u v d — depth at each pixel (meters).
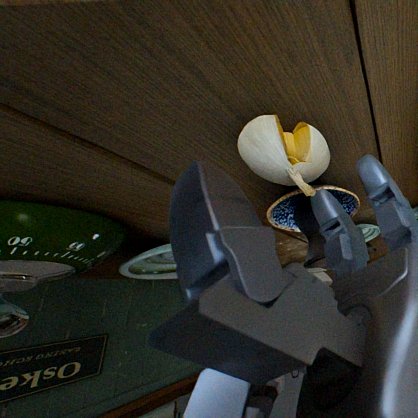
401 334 0.069
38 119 0.089
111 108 0.094
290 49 0.103
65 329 0.816
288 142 0.139
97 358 0.861
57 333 0.795
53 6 0.067
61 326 0.810
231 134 0.128
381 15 0.107
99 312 0.922
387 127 0.182
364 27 0.109
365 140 0.185
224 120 0.119
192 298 0.052
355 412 0.055
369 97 0.149
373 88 0.143
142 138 0.110
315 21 0.098
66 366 0.781
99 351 0.873
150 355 1.036
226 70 0.100
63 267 0.122
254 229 0.057
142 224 0.160
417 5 0.110
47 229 0.113
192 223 0.050
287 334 0.050
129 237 0.166
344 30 0.106
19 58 0.073
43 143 0.095
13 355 0.689
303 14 0.094
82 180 0.115
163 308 1.166
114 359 0.913
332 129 0.158
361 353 0.068
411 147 0.226
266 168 0.122
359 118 0.160
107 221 0.136
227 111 0.116
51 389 0.733
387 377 0.059
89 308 0.898
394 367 0.062
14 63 0.073
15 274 0.109
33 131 0.090
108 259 0.177
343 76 0.127
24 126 0.087
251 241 0.054
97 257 0.135
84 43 0.076
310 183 0.205
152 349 1.052
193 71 0.095
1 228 0.101
